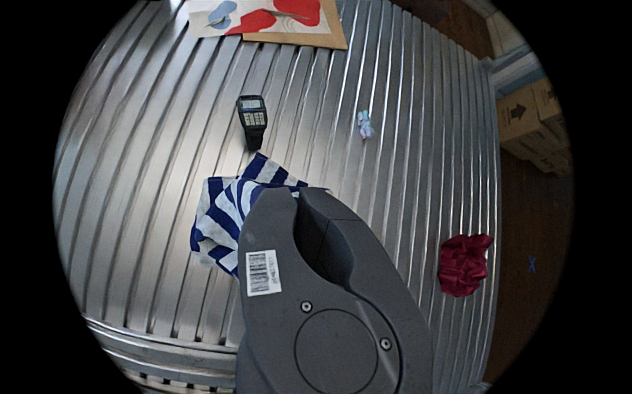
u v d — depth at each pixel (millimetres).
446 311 439
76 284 250
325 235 124
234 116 376
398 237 432
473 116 574
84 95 289
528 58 1479
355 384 61
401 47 534
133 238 289
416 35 556
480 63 645
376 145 447
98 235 283
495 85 1820
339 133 424
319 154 403
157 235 301
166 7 353
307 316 75
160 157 318
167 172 329
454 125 538
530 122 1565
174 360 247
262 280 82
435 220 466
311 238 138
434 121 515
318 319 75
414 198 467
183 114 338
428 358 68
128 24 325
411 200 453
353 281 88
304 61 426
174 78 341
